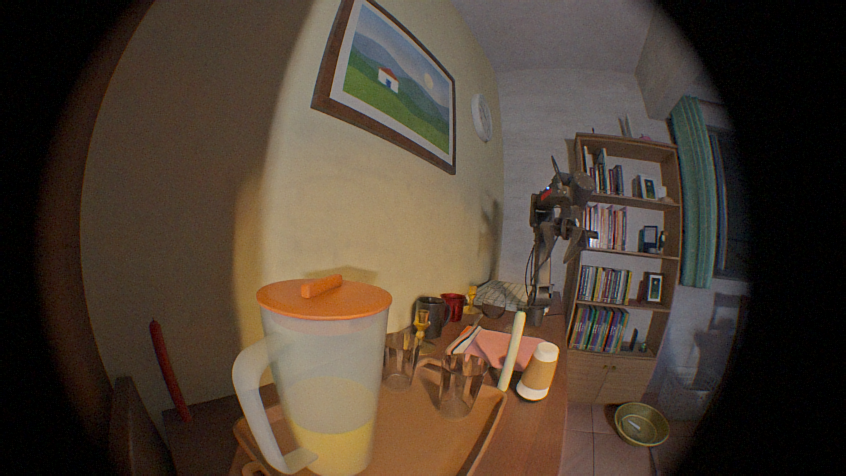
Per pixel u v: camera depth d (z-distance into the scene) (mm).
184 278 244
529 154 1553
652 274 900
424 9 655
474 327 645
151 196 192
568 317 1265
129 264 170
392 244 624
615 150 1024
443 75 753
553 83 1325
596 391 969
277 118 335
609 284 1045
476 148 1118
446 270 910
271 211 357
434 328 627
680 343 711
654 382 812
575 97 1234
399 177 622
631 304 940
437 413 320
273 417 261
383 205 581
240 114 280
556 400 307
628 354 891
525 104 1512
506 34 1086
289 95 341
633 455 426
